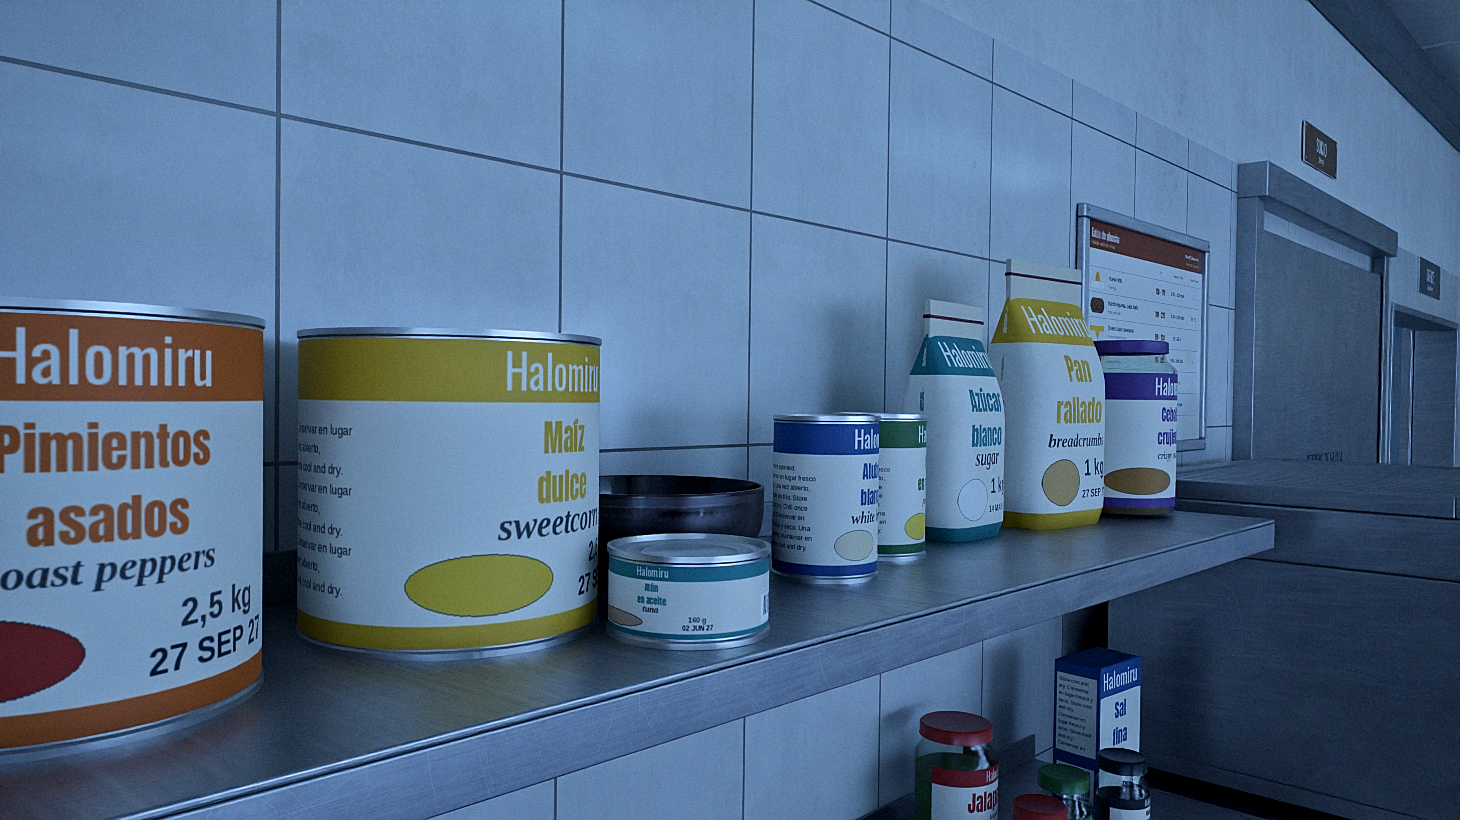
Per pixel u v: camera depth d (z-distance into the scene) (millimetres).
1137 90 1453
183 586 371
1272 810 1160
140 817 298
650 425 797
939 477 868
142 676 359
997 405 909
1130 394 1050
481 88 682
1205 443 1637
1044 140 1252
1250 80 1801
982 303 1154
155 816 301
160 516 363
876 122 1002
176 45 547
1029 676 1254
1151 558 837
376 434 467
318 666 456
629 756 789
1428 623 1039
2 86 492
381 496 467
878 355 1013
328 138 608
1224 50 1703
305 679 435
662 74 798
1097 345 1076
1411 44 2497
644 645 497
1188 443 1587
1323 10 2085
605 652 487
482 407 472
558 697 414
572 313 740
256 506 416
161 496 363
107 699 350
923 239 1066
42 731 339
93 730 347
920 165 1059
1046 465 958
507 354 477
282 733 367
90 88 518
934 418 871
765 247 889
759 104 879
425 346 465
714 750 857
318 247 605
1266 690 1144
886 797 1040
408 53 643
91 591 346
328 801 339
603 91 756
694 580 492
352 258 620
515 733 392
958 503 865
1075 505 981
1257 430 1764
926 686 1089
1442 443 3297
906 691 1061
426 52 652
